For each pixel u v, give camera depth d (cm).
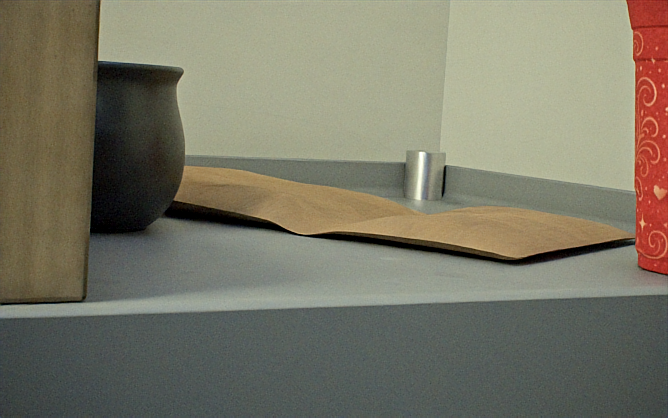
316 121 76.5
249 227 51.6
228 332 20.5
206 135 72.9
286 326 21.0
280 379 21.1
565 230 51.0
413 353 22.4
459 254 46.8
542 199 65.2
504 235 46.2
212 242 45.6
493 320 23.3
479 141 77.4
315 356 21.4
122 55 69.7
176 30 71.2
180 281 35.9
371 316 21.9
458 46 79.7
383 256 44.7
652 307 25.4
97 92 44.8
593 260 47.5
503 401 23.6
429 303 22.5
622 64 65.6
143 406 19.8
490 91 76.4
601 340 24.8
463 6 79.2
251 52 73.8
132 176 45.2
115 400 19.6
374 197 61.0
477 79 77.7
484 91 77.0
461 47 79.4
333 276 38.8
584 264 46.1
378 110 78.7
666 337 25.7
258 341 20.8
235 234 48.7
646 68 44.3
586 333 24.5
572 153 69.2
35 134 30.1
